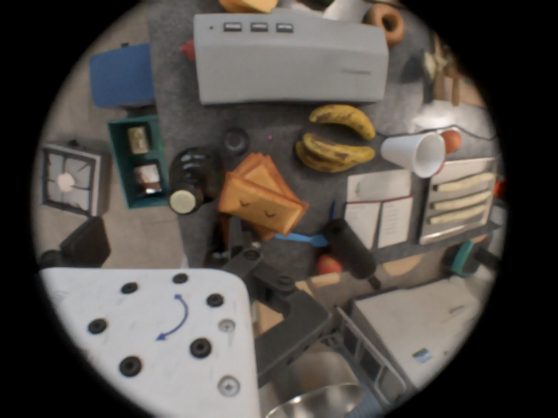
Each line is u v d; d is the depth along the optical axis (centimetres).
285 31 32.7
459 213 62.2
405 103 48.9
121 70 82.5
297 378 22.1
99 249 12.6
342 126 47.9
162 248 144.2
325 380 21.3
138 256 142.5
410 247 65.8
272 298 10.3
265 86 35.7
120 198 127.4
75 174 106.5
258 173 39.4
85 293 6.4
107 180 122.2
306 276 60.5
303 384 21.2
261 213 39.9
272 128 45.0
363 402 147.1
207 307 6.8
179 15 34.3
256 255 11.2
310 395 29.6
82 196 111.2
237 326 6.3
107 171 118.2
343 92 38.7
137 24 97.4
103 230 13.2
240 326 6.4
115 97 85.7
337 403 26.9
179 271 8.5
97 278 7.3
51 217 120.5
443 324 156.9
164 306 6.5
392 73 45.8
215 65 32.7
